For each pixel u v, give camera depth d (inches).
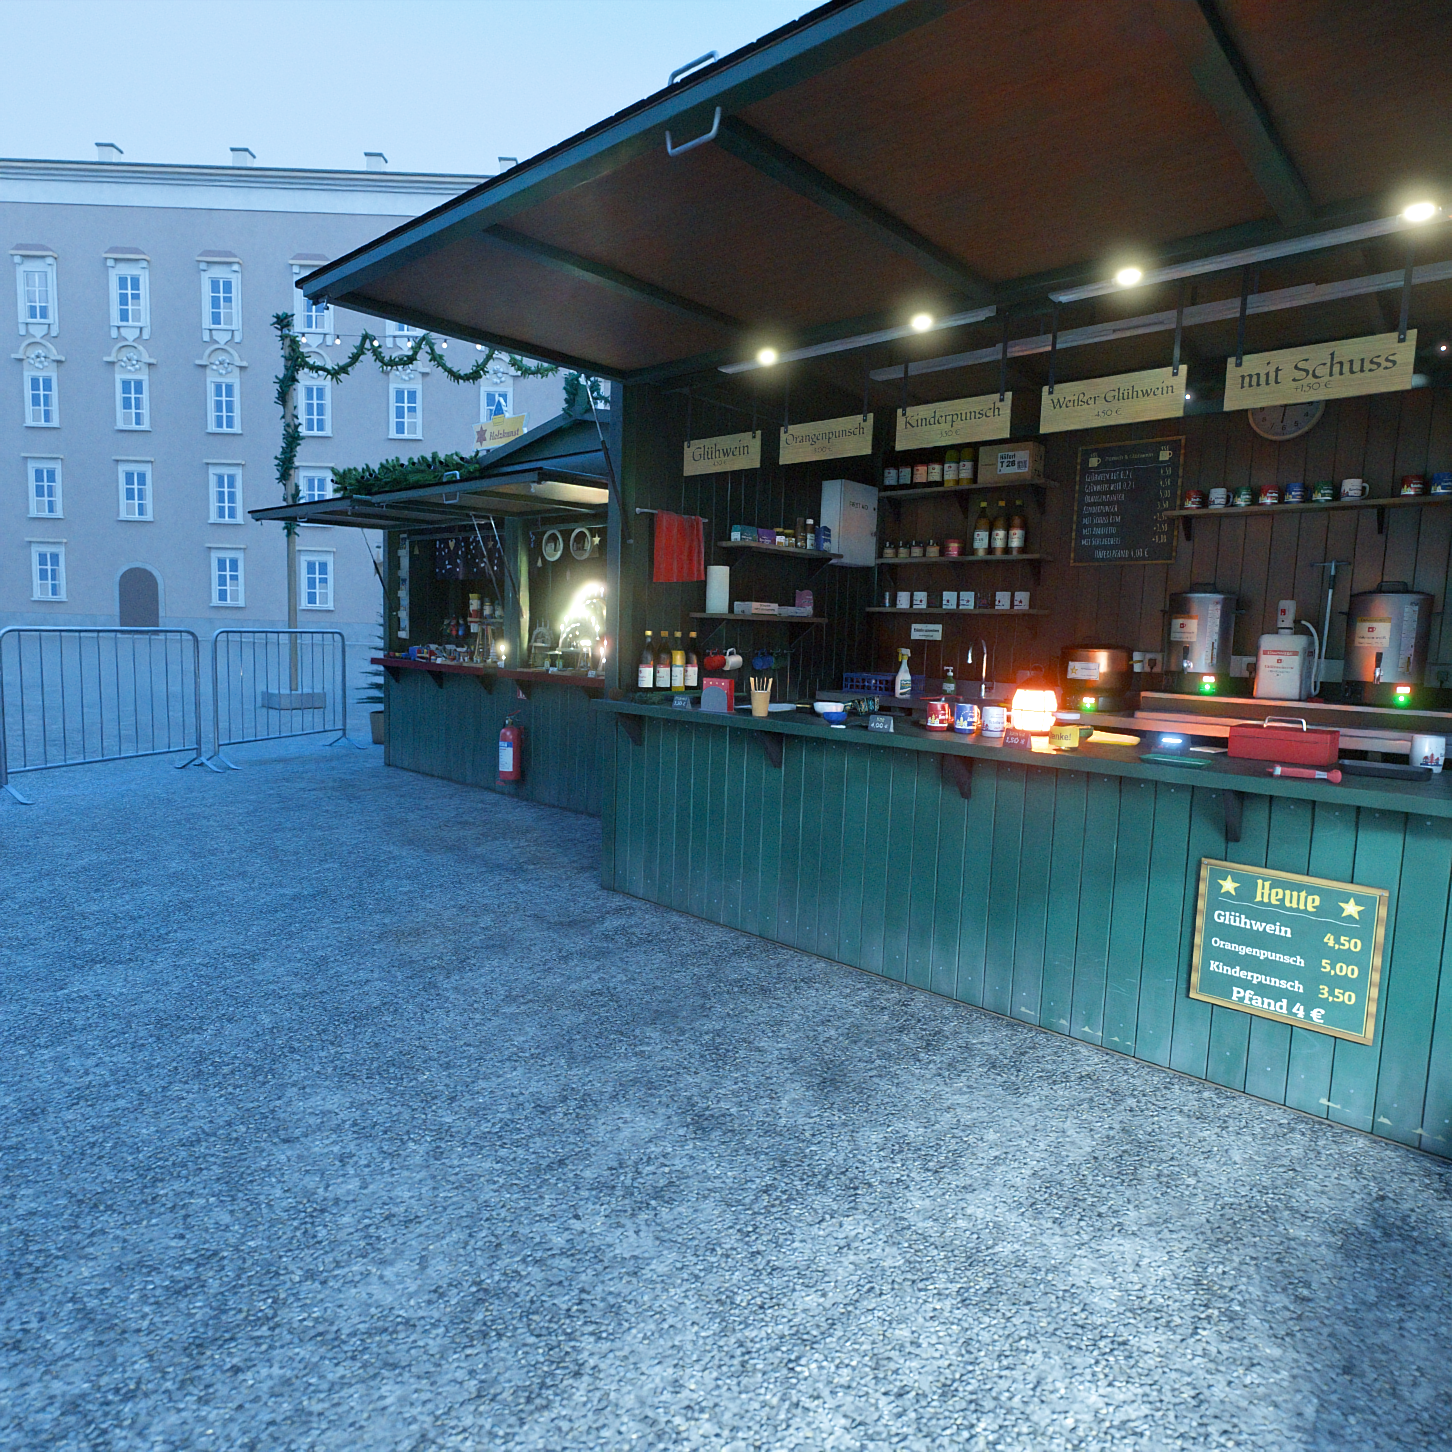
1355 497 154.04
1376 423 155.36
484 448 279.02
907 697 196.95
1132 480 181.67
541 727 240.86
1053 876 110.43
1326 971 91.71
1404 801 82.00
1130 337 165.32
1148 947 103.47
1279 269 135.65
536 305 118.77
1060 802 109.36
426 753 280.07
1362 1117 90.72
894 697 195.68
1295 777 90.43
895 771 124.33
